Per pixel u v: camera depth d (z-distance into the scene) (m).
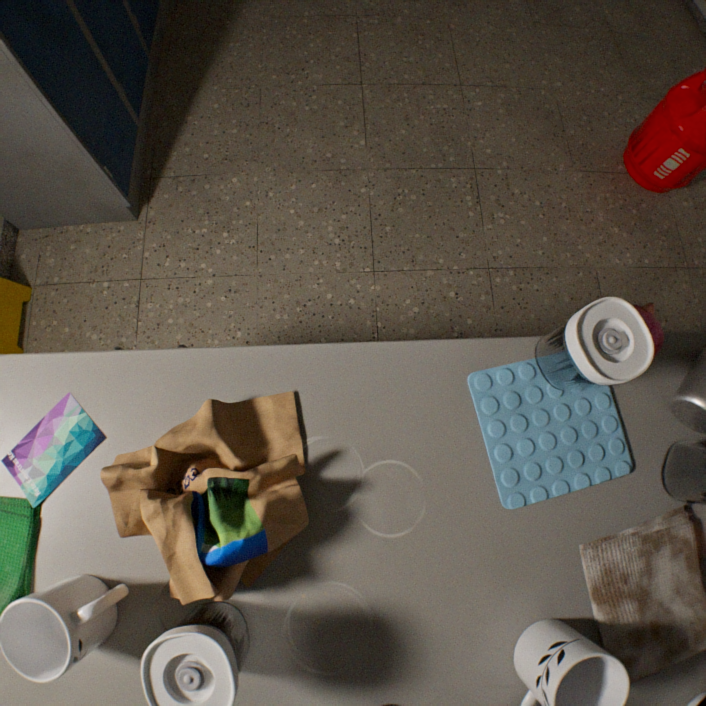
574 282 1.503
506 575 0.457
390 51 1.723
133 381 0.497
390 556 0.460
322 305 1.466
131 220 1.520
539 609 0.448
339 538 0.463
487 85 1.692
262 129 1.621
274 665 0.432
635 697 0.423
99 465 0.475
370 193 1.565
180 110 1.639
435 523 0.468
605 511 0.473
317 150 1.603
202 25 1.747
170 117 1.631
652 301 1.494
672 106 1.305
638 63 1.760
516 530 0.468
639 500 0.476
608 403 0.497
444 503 0.473
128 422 0.487
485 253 1.520
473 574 0.457
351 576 0.455
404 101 1.662
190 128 1.619
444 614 0.447
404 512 0.470
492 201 1.568
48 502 0.464
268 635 0.439
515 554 0.462
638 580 0.448
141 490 0.424
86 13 1.071
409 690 0.428
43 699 0.412
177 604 0.444
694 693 0.419
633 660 0.413
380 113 1.647
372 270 1.498
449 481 0.479
